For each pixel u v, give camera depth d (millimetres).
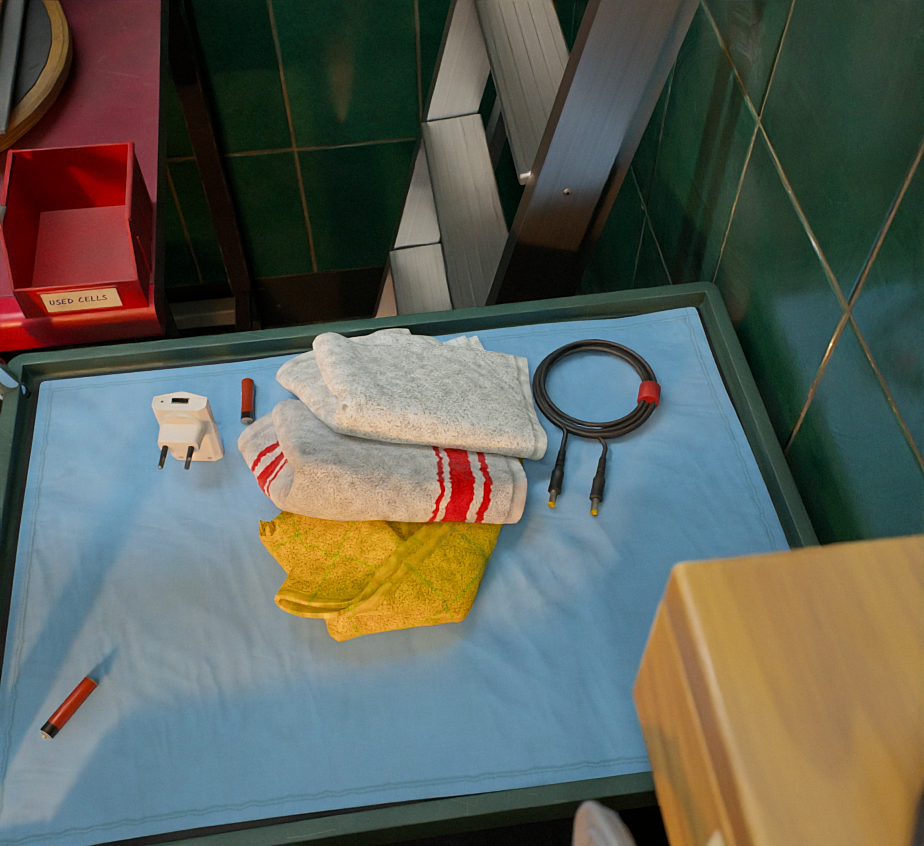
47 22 1079
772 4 779
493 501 748
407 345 852
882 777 239
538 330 902
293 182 1697
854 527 737
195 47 1489
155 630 744
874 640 258
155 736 699
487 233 1170
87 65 1098
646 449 828
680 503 798
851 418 722
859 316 693
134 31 1132
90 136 1033
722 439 832
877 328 671
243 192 1700
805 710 248
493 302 1003
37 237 948
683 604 265
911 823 233
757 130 829
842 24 679
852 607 263
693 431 837
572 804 662
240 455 830
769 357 853
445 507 737
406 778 680
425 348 852
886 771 240
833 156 707
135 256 876
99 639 741
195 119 1522
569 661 725
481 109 1632
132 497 809
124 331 920
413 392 781
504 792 660
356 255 1843
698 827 278
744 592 266
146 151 1020
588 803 306
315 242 1806
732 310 925
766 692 250
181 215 1725
